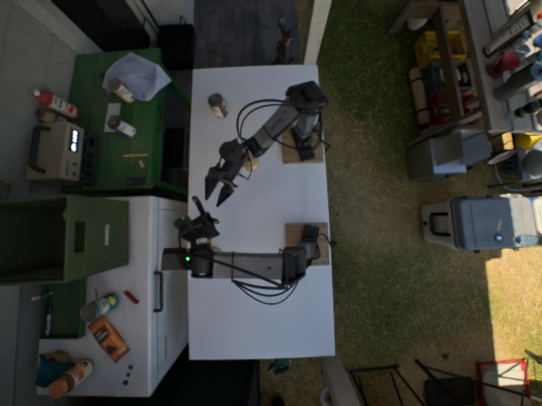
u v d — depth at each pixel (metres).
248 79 0.990
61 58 0.999
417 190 1.721
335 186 1.724
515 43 0.973
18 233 0.701
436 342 1.567
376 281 1.634
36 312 0.863
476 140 1.301
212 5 1.931
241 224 0.910
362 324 1.595
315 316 0.864
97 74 1.037
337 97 1.820
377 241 1.672
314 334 0.855
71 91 1.053
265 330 0.858
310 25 0.969
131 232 0.837
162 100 1.137
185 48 1.859
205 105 0.975
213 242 0.901
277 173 0.935
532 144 1.455
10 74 0.790
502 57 0.955
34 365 0.840
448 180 1.729
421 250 1.661
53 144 0.816
